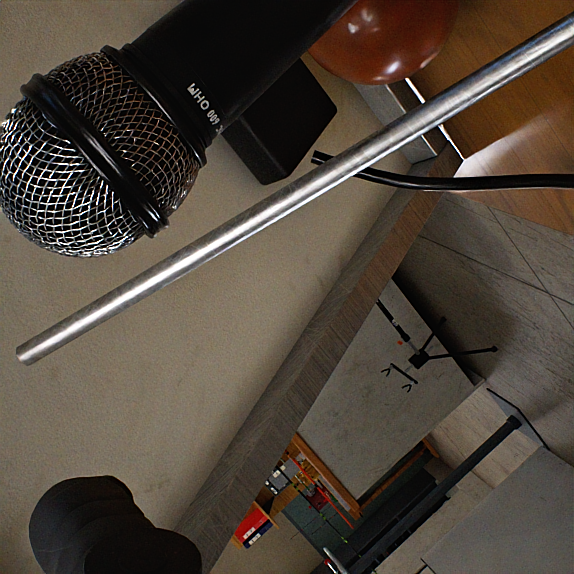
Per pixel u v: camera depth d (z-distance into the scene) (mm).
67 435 420
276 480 8930
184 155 308
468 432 7417
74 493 174
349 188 540
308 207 521
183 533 436
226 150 494
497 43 440
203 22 306
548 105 443
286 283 504
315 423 5401
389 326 5409
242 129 482
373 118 560
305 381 478
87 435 426
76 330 377
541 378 4644
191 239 473
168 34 307
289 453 5598
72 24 453
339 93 547
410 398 5538
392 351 5445
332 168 332
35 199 298
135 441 439
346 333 499
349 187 541
